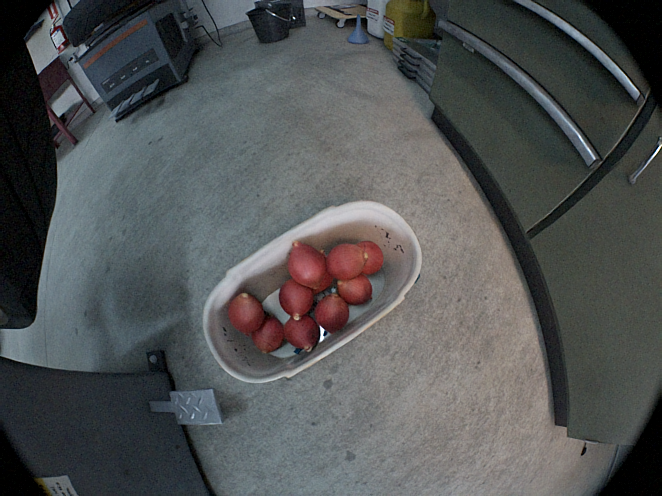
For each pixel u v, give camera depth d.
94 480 0.101
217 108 0.879
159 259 0.626
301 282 0.442
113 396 0.272
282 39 1.164
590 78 0.111
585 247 0.263
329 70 0.930
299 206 0.651
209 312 0.394
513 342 0.470
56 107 0.933
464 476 0.346
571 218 0.290
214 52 1.228
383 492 0.362
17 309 0.124
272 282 0.522
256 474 0.399
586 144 0.186
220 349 0.380
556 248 0.350
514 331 0.480
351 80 0.882
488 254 0.564
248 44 1.200
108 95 0.815
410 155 0.698
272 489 0.380
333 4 1.326
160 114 0.947
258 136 0.772
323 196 0.658
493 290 0.528
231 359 0.382
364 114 0.782
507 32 0.229
